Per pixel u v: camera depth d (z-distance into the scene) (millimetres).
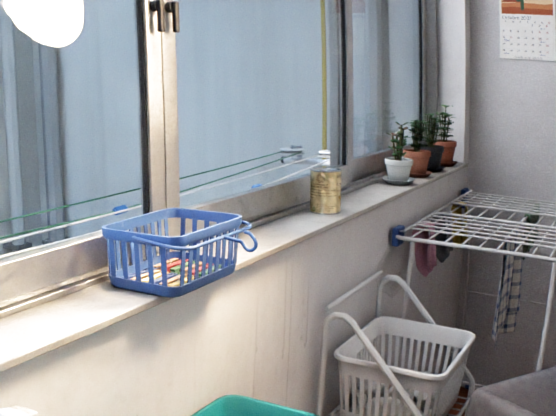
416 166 2392
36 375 1068
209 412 1415
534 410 1406
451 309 2941
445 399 1732
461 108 2742
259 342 1574
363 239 1970
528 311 2810
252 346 1552
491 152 2783
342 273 1883
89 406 1169
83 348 1137
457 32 2671
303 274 1694
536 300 2776
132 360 1236
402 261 2281
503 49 2634
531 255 1823
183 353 1350
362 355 2107
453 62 2716
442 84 2772
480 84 2746
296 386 1764
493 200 2557
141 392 1270
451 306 2933
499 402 1378
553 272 1831
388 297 2218
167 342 1305
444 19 2693
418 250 2230
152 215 1381
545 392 1430
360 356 1933
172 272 1338
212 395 1456
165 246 1175
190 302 1342
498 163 2773
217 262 1282
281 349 1664
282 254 1595
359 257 1965
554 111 2556
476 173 2850
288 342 1687
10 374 1028
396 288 2270
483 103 2757
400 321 2000
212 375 1443
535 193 2689
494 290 2901
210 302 1394
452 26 2678
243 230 1280
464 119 2744
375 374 1726
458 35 2671
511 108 2679
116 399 1219
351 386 1902
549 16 2465
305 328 1750
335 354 1794
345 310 1939
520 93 2637
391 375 1665
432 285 2627
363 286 1920
